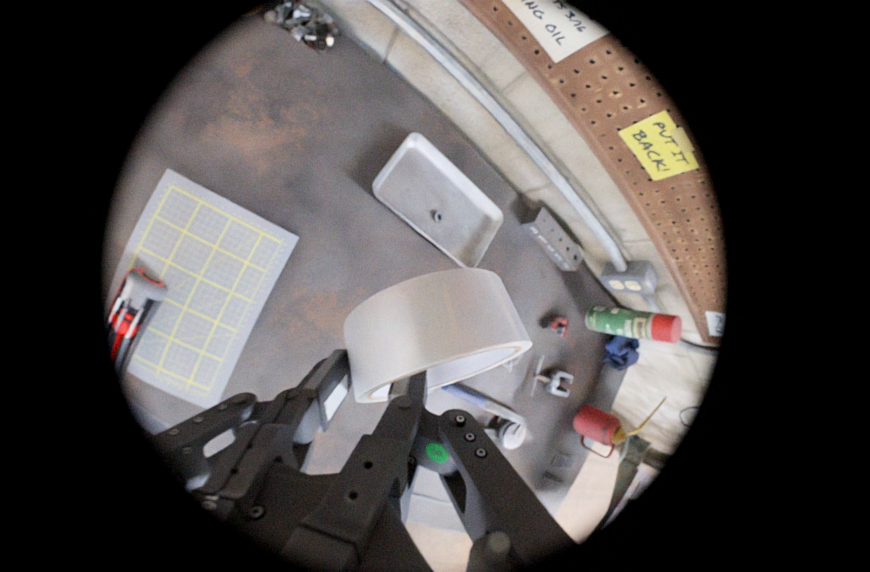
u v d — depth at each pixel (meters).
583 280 0.682
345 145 0.452
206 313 0.374
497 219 0.539
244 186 0.395
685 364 0.810
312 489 0.063
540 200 0.601
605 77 0.309
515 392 0.601
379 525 0.054
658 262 0.534
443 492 0.536
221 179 0.382
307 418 0.099
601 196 0.490
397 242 0.490
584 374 0.695
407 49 0.443
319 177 0.437
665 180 0.355
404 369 0.101
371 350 0.112
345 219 0.454
